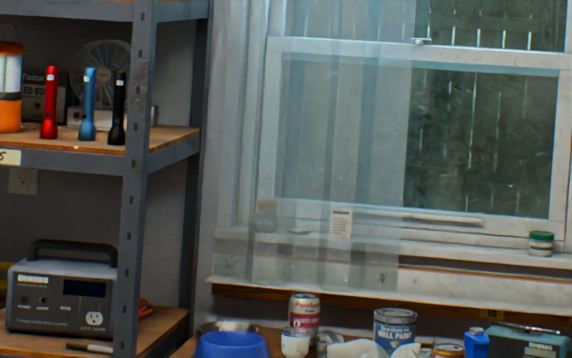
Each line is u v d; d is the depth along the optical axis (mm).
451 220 3179
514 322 3095
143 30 2741
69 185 3312
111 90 3072
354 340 3152
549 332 2953
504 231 3177
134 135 2749
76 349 2829
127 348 2760
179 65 3258
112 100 3069
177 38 3258
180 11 2942
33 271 2907
